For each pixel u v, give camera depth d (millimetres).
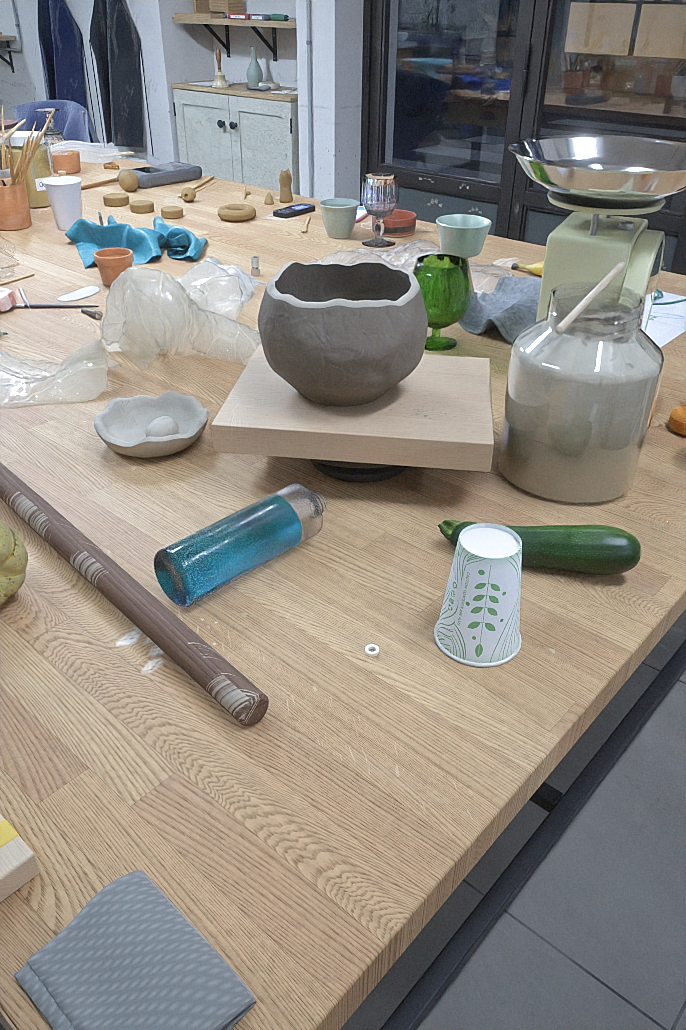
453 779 612
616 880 1409
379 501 940
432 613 773
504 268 1718
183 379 1226
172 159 4087
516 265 1697
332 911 524
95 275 1658
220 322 1231
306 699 679
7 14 4502
